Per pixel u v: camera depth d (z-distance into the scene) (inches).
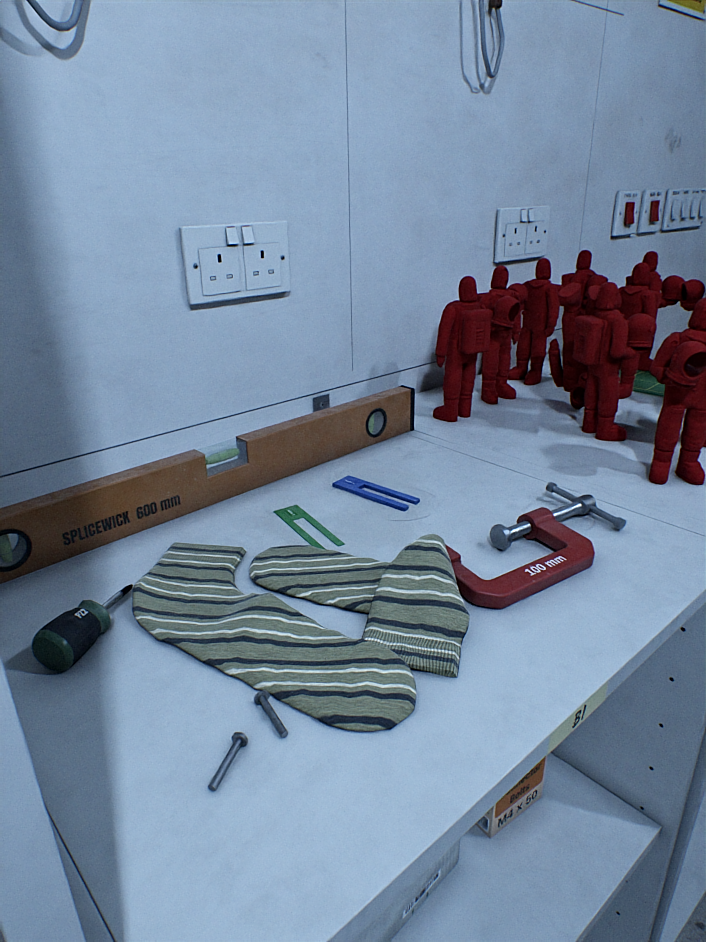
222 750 15.21
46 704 16.71
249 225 30.16
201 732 15.73
